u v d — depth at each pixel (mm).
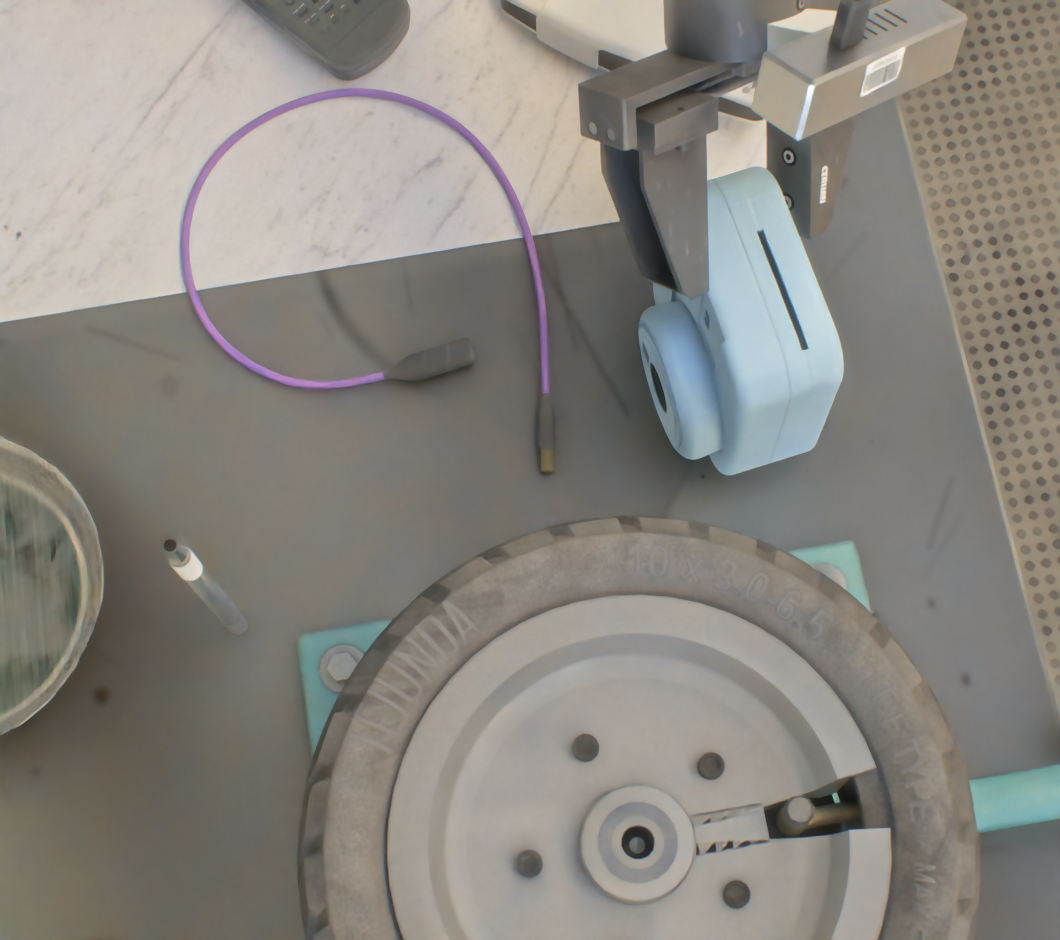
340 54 861
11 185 864
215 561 805
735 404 712
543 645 643
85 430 825
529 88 876
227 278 847
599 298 842
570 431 821
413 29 887
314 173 864
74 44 888
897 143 865
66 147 870
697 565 641
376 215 856
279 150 868
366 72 874
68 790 774
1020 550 1716
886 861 617
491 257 849
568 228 852
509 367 832
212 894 759
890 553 801
